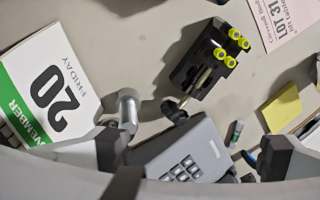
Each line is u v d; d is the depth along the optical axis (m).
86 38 0.231
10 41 0.213
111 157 0.075
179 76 0.250
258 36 0.257
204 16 0.237
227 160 0.332
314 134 0.382
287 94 0.299
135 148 0.314
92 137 0.077
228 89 0.290
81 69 0.239
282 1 0.233
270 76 0.290
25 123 0.147
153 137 0.311
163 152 0.277
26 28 0.210
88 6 0.213
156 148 0.288
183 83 0.255
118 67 0.253
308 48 0.276
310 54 0.282
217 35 0.232
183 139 0.280
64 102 0.200
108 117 0.285
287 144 0.065
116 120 0.281
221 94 0.292
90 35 0.230
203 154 0.303
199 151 0.298
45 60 0.183
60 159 0.064
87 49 0.237
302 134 0.359
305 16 0.246
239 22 0.245
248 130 0.335
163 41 0.246
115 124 0.276
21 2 0.193
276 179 0.065
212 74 0.255
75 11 0.213
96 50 0.239
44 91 0.176
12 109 0.136
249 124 0.329
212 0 0.168
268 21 0.246
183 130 0.289
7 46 0.214
